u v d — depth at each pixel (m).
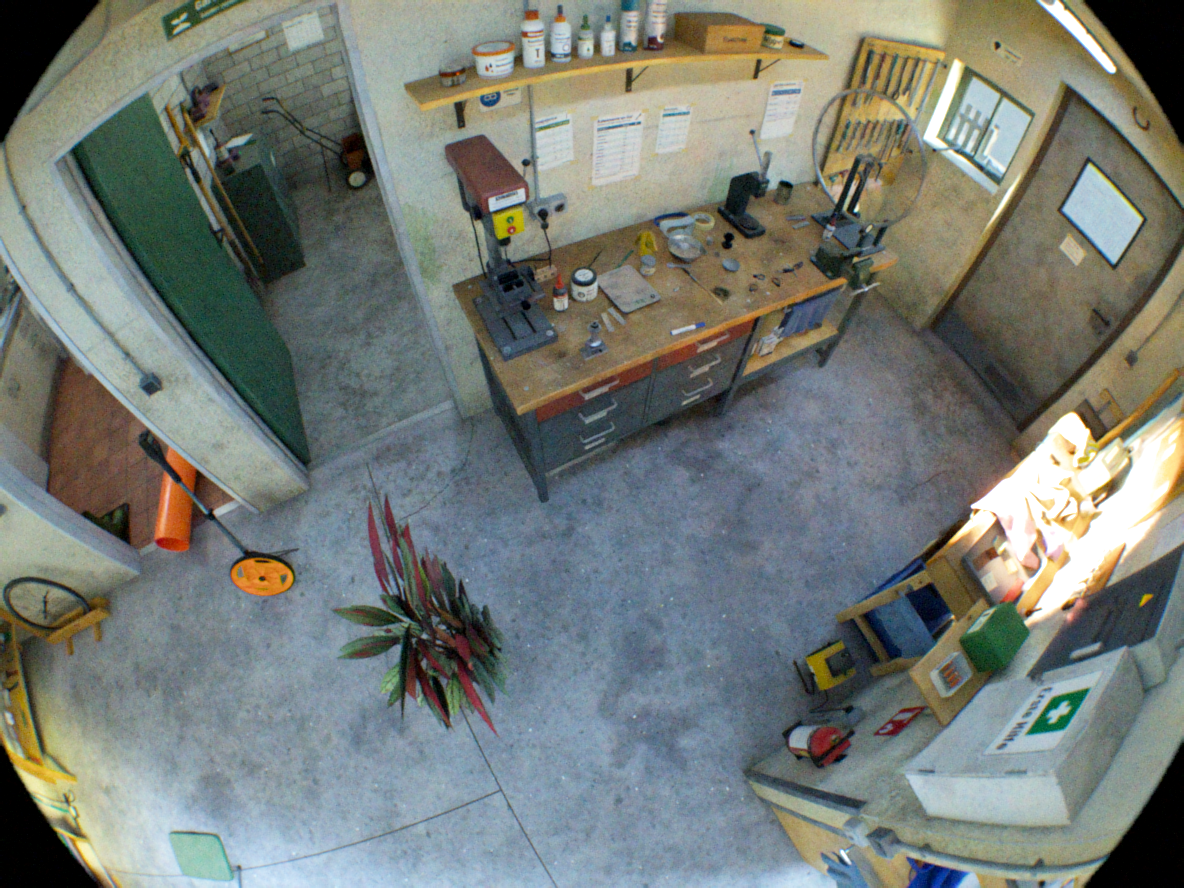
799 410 2.678
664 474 2.478
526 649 2.059
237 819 1.550
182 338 1.442
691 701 1.953
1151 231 1.254
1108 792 0.303
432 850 1.605
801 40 1.546
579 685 1.987
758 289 1.874
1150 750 0.267
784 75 1.683
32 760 1.046
